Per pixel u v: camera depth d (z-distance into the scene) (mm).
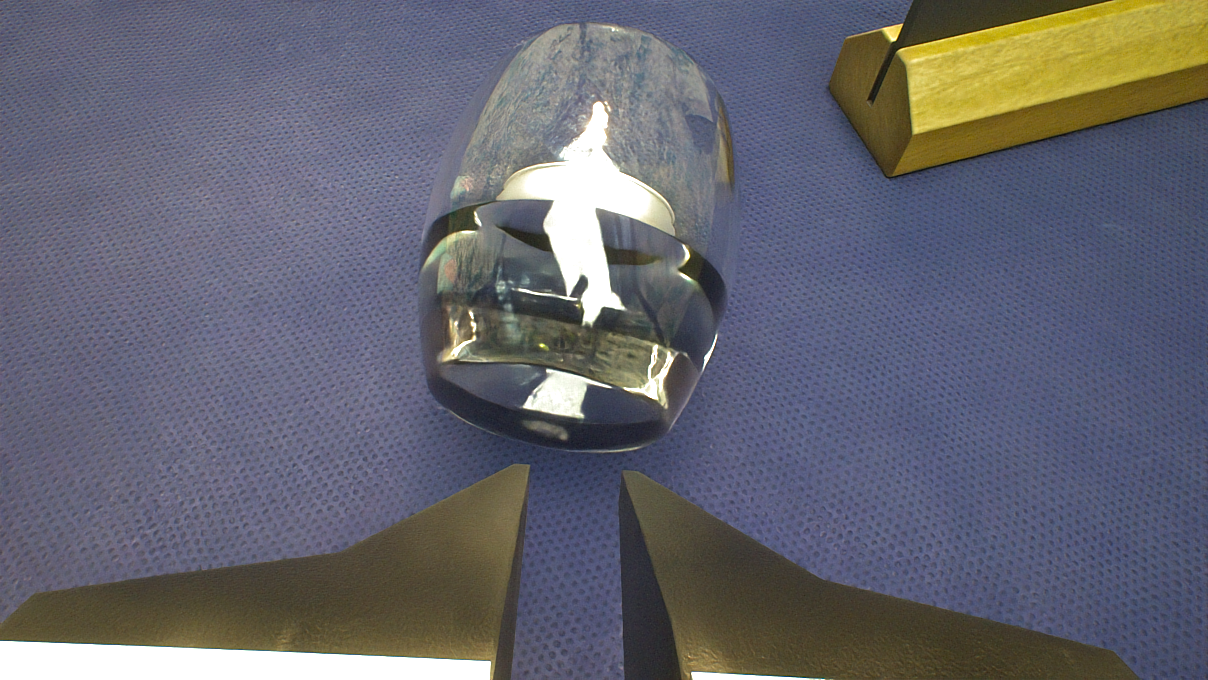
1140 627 172
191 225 227
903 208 232
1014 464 191
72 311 212
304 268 220
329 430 195
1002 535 182
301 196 233
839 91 252
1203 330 211
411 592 67
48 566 177
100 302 214
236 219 229
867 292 217
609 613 173
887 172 237
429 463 190
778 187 236
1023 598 175
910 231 228
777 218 230
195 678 52
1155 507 186
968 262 222
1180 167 241
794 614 68
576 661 167
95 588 64
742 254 223
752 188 236
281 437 194
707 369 204
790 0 281
